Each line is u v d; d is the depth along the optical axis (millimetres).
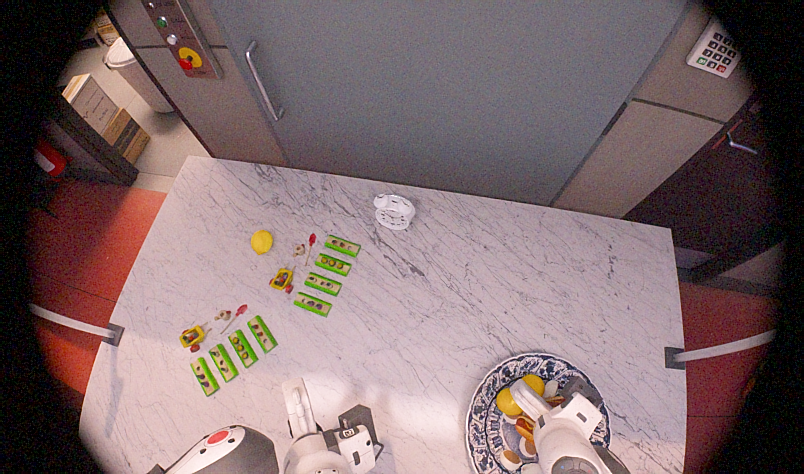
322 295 931
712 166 1028
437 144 1050
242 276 955
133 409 797
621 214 1284
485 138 984
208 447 309
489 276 950
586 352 859
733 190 1098
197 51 890
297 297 910
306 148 1203
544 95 801
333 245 971
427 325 895
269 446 337
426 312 909
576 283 939
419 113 944
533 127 906
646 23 577
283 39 789
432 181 1242
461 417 801
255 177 1096
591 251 979
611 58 668
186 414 798
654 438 762
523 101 833
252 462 305
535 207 1041
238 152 1415
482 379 837
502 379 797
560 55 694
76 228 1896
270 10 718
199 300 925
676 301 910
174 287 940
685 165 962
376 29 727
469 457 763
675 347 856
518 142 971
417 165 1170
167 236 1009
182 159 2097
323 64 844
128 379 829
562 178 1078
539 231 1007
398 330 890
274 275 955
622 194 1170
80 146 1616
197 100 1138
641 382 822
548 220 1022
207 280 950
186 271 961
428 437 783
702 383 1500
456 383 834
